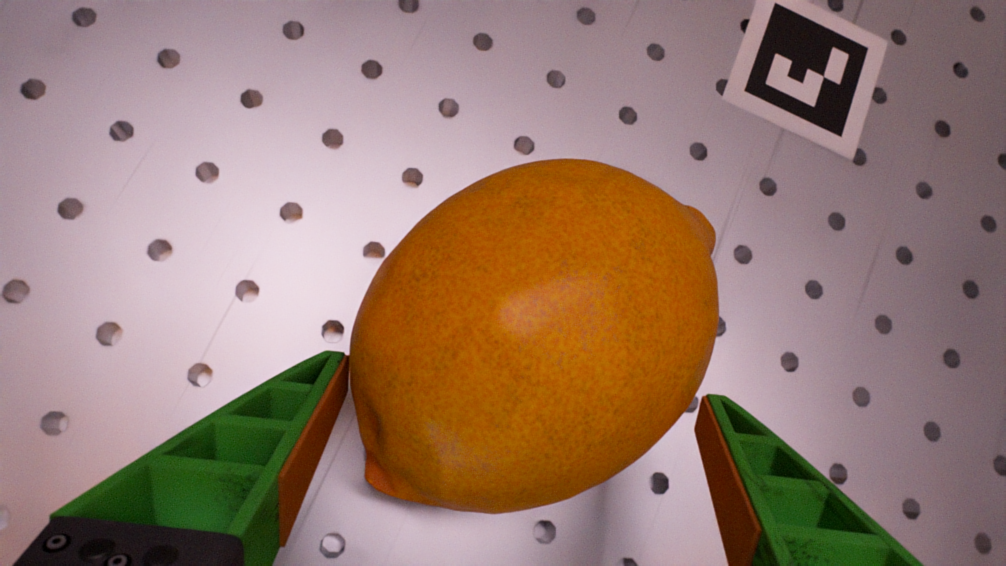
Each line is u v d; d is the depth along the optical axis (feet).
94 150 0.675
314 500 0.648
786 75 0.827
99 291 0.651
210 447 0.475
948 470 0.764
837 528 0.470
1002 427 0.786
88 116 0.680
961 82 0.870
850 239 0.799
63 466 0.618
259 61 0.720
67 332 0.639
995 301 0.817
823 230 0.796
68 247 0.654
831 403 0.756
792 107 0.819
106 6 0.704
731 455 0.504
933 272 0.810
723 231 0.774
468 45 0.764
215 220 0.681
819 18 0.851
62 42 0.690
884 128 0.837
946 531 0.750
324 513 0.647
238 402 0.494
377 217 0.710
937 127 0.868
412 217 0.716
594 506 0.691
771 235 0.783
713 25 0.824
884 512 0.742
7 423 0.617
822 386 0.758
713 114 0.801
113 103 0.687
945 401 0.780
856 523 0.454
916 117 0.848
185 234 0.674
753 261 0.773
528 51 0.776
